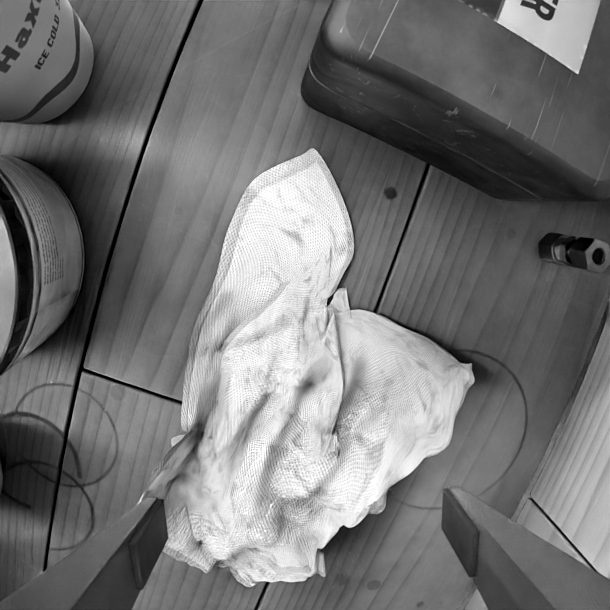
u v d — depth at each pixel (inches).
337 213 10.48
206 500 9.98
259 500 9.91
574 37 6.43
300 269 10.58
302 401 9.88
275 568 10.05
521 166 7.37
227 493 9.65
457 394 10.99
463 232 10.86
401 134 8.91
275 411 9.80
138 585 4.87
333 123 10.20
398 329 10.92
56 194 9.23
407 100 6.87
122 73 9.60
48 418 10.74
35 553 11.33
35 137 9.64
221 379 9.92
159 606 11.91
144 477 11.19
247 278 10.46
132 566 4.87
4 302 6.84
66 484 11.06
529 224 10.97
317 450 10.25
